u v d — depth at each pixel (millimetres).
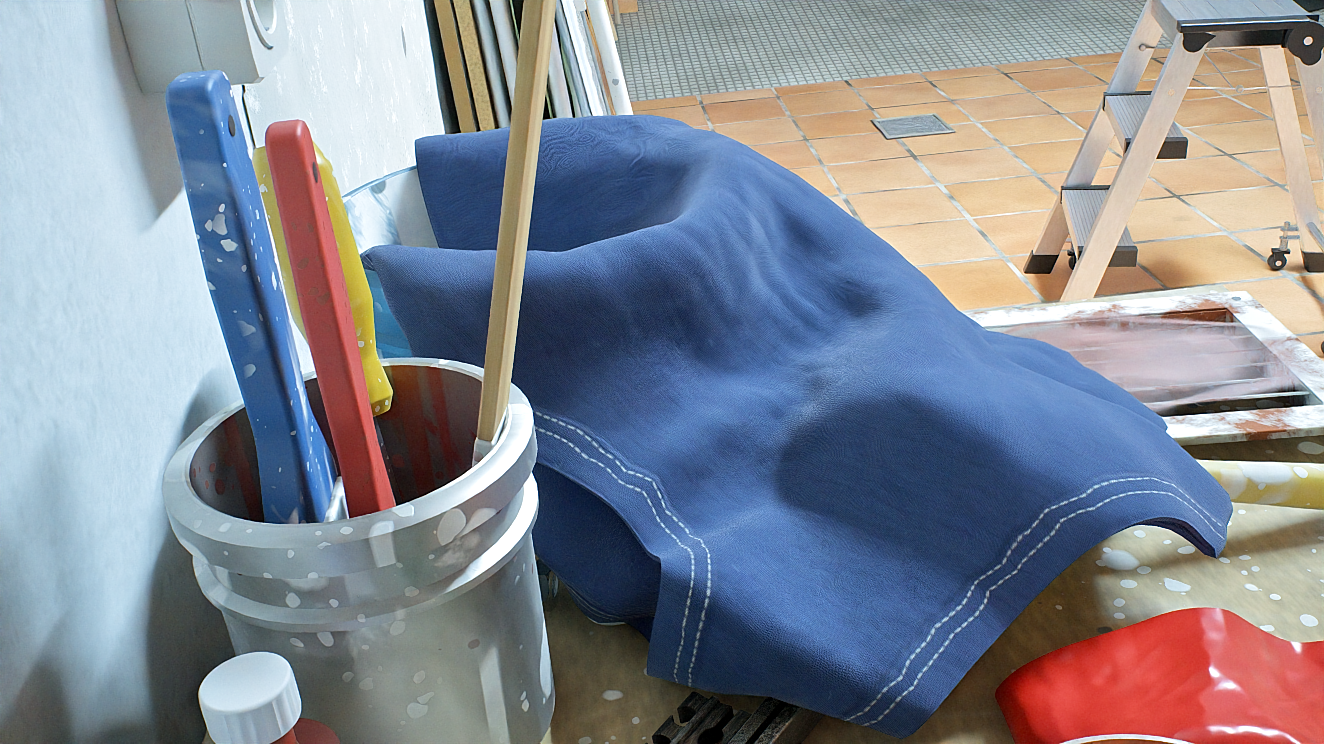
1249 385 556
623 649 452
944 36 4568
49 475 380
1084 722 363
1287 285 2533
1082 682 381
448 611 356
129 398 448
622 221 549
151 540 454
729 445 450
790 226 509
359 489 363
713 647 395
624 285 448
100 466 417
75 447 400
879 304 484
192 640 484
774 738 384
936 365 443
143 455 455
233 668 318
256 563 331
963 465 414
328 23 806
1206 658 365
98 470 415
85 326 418
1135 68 2424
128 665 422
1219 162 3228
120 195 461
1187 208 2957
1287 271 2593
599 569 439
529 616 391
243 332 341
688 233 465
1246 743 323
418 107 1184
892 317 473
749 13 4913
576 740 412
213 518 339
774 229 504
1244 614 442
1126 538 488
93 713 392
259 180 383
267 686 310
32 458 370
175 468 365
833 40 4608
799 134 3753
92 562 403
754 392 466
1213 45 2114
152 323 478
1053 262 2664
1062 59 4299
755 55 4540
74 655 383
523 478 364
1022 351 543
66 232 411
